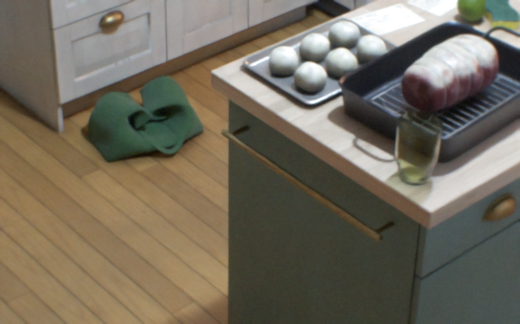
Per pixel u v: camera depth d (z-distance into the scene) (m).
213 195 3.984
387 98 2.746
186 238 3.804
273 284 3.024
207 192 3.997
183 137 4.162
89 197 3.966
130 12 4.203
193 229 3.841
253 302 3.129
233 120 2.894
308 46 2.849
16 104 4.401
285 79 2.809
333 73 2.809
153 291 3.604
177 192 3.994
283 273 2.971
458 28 2.878
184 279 3.649
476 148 2.600
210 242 3.790
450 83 2.609
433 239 2.534
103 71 4.242
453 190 2.479
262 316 3.120
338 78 2.816
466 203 2.496
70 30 4.065
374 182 2.521
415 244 2.542
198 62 4.656
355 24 2.987
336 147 2.595
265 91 2.769
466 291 2.745
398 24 3.026
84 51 4.146
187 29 4.428
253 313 3.149
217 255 3.741
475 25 3.028
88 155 4.154
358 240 2.688
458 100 2.658
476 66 2.648
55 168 4.091
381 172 2.525
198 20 4.438
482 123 2.564
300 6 4.797
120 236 3.807
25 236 3.801
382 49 2.852
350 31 2.903
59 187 4.007
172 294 3.595
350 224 2.689
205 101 4.437
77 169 4.088
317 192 2.646
